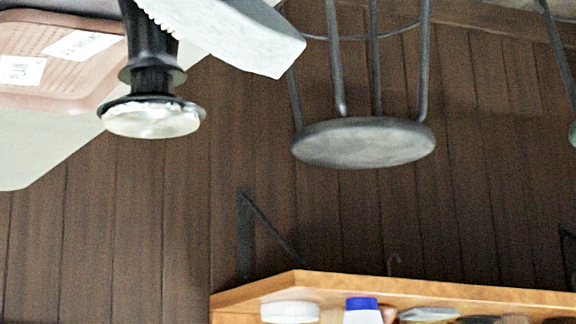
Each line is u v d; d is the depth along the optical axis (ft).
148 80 1.946
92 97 2.637
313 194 7.809
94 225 6.996
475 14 9.252
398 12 8.889
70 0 2.167
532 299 6.835
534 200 8.666
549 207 8.700
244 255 7.331
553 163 8.931
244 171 7.649
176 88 7.712
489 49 9.195
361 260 7.733
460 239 8.187
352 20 8.692
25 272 6.670
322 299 6.565
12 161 3.264
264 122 7.902
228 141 7.702
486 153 8.670
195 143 7.580
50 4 2.185
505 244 8.346
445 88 8.790
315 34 8.140
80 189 7.064
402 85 8.613
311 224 7.691
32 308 6.590
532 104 9.124
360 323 6.366
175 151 7.485
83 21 2.207
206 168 7.529
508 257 8.303
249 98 7.939
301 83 8.201
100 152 7.241
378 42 8.704
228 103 7.843
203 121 7.686
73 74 2.543
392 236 7.936
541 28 9.521
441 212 8.222
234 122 7.794
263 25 1.565
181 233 7.231
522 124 8.976
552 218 8.662
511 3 9.390
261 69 1.642
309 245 7.608
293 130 7.982
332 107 8.241
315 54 8.380
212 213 7.398
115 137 7.338
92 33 2.293
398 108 8.492
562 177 8.903
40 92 2.657
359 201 7.949
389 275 6.744
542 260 8.431
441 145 8.510
